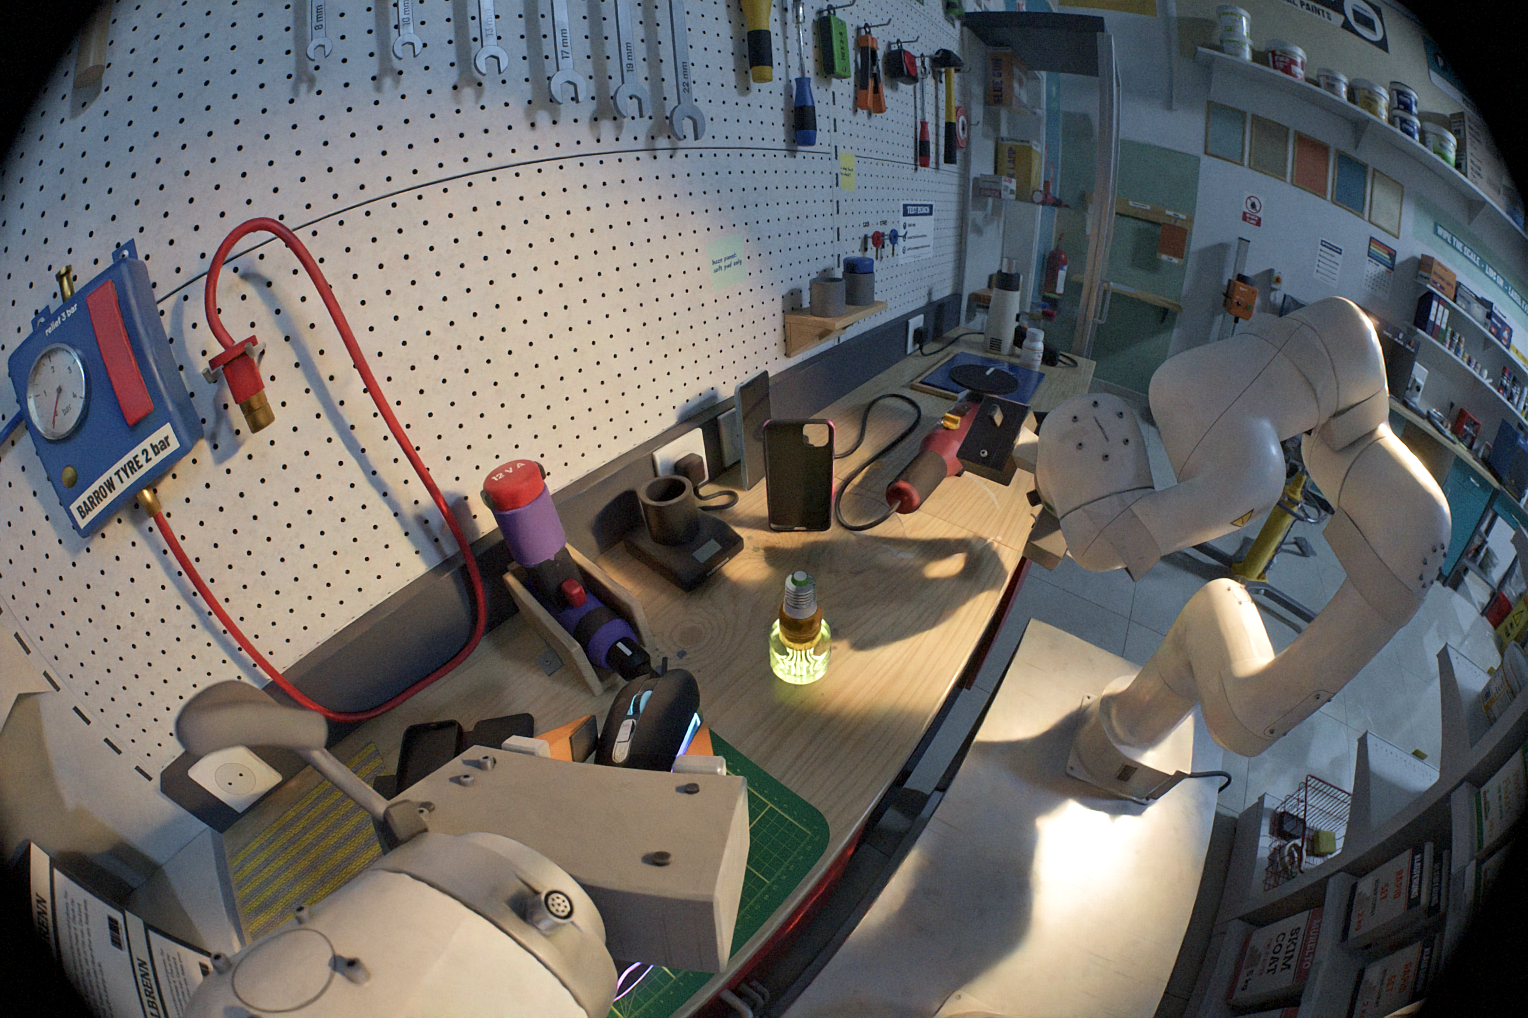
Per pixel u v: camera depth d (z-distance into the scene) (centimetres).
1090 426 26.1
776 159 59.4
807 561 56.5
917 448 75.5
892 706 40.4
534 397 47.9
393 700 40.7
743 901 27.7
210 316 17.3
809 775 35.9
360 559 37.9
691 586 52.6
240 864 22.1
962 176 108.3
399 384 36.0
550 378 48.5
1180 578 155.1
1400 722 62.2
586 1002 7.1
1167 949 24.4
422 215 31.2
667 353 59.8
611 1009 20.9
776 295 71.3
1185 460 23.0
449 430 41.7
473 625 47.9
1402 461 11.2
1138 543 23.8
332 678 35.3
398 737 38.4
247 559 28.1
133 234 10.9
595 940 8.7
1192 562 160.8
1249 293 169.0
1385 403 12.8
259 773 28.2
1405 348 96.3
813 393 84.0
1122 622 144.0
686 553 54.2
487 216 35.9
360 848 28.0
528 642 48.8
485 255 37.5
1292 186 127.9
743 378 72.9
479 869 8.4
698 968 10.3
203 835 22.7
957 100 92.1
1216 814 81.0
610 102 38.7
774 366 77.6
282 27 11.9
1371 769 33.7
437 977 5.1
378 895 6.4
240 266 20.5
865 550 57.2
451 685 44.0
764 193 60.7
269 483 28.6
